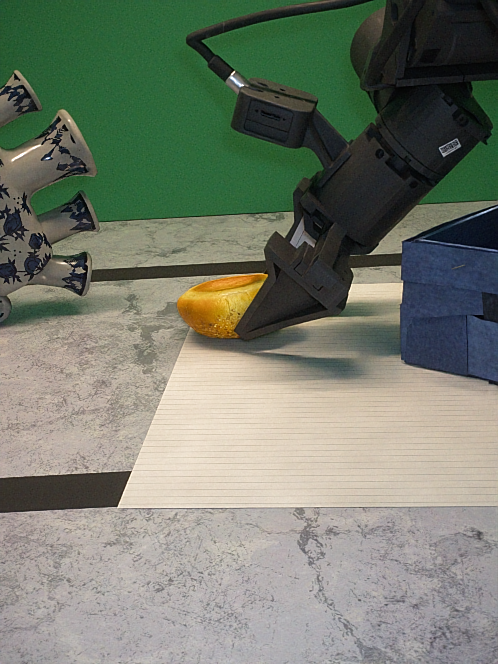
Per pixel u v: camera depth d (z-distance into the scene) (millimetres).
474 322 657
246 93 674
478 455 567
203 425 621
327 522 509
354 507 521
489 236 746
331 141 697
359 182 679
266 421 622
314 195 698
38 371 719
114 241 1050
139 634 431
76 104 1093
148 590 461
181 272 932
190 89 1093
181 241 1036
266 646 419
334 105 1102
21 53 1076
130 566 480
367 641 419
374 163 673
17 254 794
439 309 669
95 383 693
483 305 650
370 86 659
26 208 790
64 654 420
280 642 421
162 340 766
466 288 654
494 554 474
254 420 624
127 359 733
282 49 1083
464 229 716
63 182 1118
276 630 429
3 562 488
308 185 778
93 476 566
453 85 681
